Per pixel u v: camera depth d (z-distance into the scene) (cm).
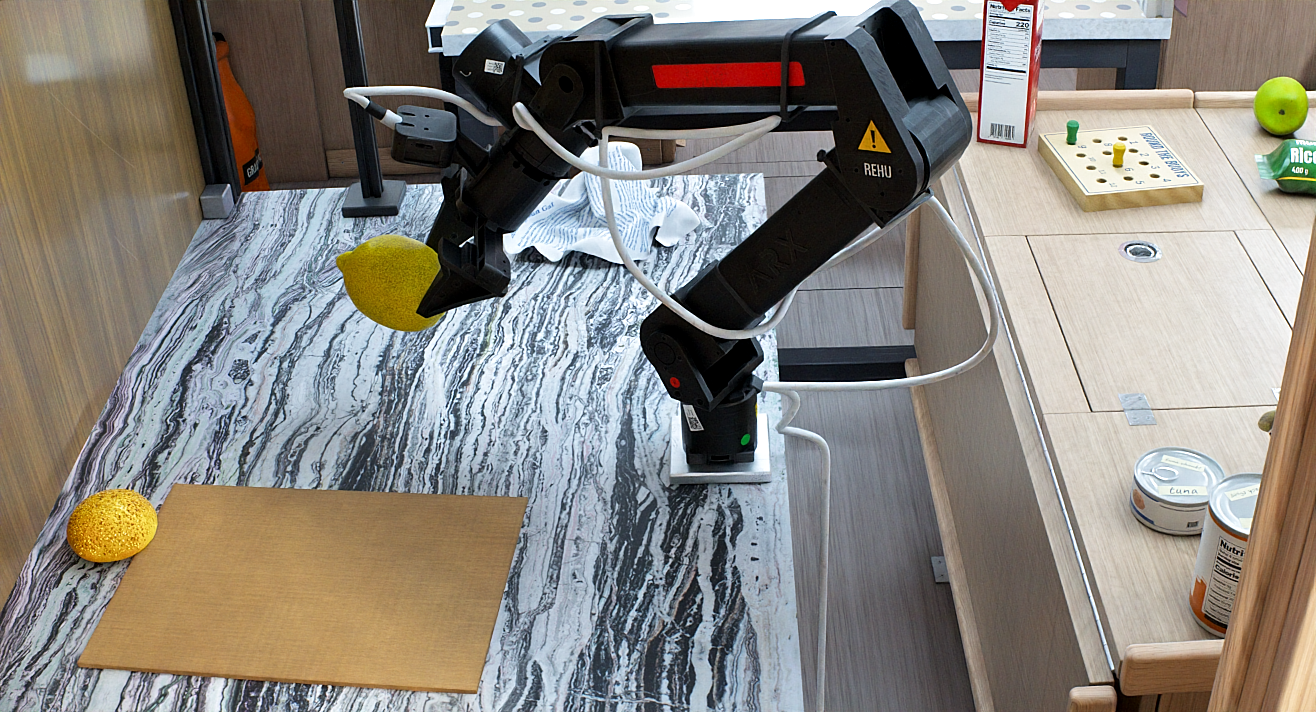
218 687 107.2
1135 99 213.5
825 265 115.9
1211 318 169.1
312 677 107.2
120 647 110.2
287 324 146.8
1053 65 223.7
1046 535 144.6
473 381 137.6
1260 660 57.8
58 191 127.4
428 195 167.3
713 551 117.5
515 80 115.6
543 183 120.5
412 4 343.3
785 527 119.4
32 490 120.9
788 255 109.6
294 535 120.2
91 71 134.6
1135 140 200.7
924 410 222.3
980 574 181.9
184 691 106.9
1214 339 165.6
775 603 112.5
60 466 126.6
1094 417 154.9
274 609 113.2
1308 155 188.1
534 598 113.9
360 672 107.5
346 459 128.8
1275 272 176.7
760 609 112.0
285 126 357.5
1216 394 157.2
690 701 104.8
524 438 130.3
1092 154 197.6
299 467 128.1
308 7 343.4
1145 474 141.4
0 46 116.1
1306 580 53.0
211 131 163.6
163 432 133.0
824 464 127.5
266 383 138.7
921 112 100.4
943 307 205.1
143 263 147.3
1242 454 148.8
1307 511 52.8
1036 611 149.8
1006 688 166.3
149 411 135.7
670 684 106.2
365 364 140.5
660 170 106.7
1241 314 169.5
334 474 127.2
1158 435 152.0
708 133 105.7
